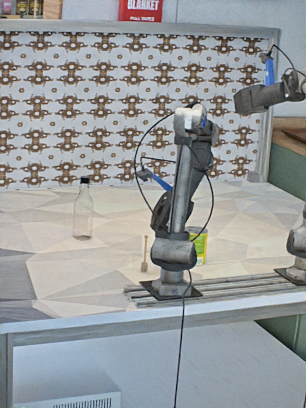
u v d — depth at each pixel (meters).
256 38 3.605
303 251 2.581
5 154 3.315
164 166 3.598
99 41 3.340
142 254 2.780
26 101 3.291
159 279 2.453
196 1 3.691
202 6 3.708
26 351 3.444
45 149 3.374
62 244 2.820
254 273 2.693
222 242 2.956
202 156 2.569
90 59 3.346
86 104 3.390
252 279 2.614
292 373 3.423
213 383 3.304
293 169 3.747
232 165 3.725
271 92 2.803
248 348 3.622
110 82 3.404
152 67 3.457
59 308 2.331
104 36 3.342
